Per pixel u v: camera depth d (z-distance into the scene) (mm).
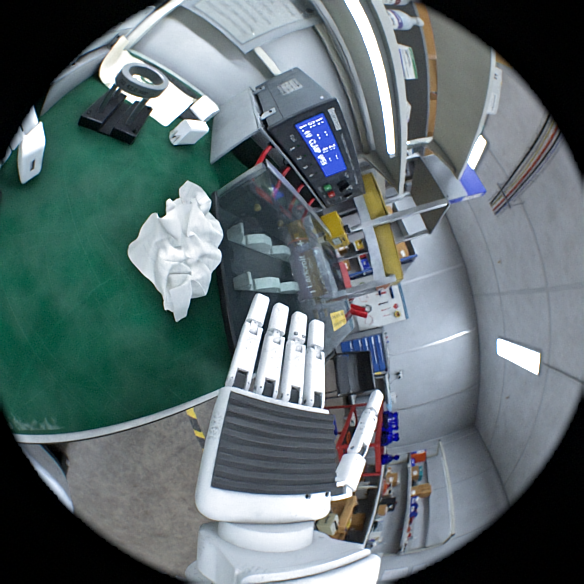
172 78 192
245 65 267
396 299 3198
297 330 162
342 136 290
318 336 169
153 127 176
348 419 1533
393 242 790
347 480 77
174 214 157
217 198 287
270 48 216
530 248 733
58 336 64
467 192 582
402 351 3091
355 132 612
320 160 357
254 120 262
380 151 611
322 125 260
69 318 78
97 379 87
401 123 306
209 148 309
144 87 78
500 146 594
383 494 1410
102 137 98
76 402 58
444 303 2778
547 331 485
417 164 752
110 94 56
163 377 149
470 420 2024
